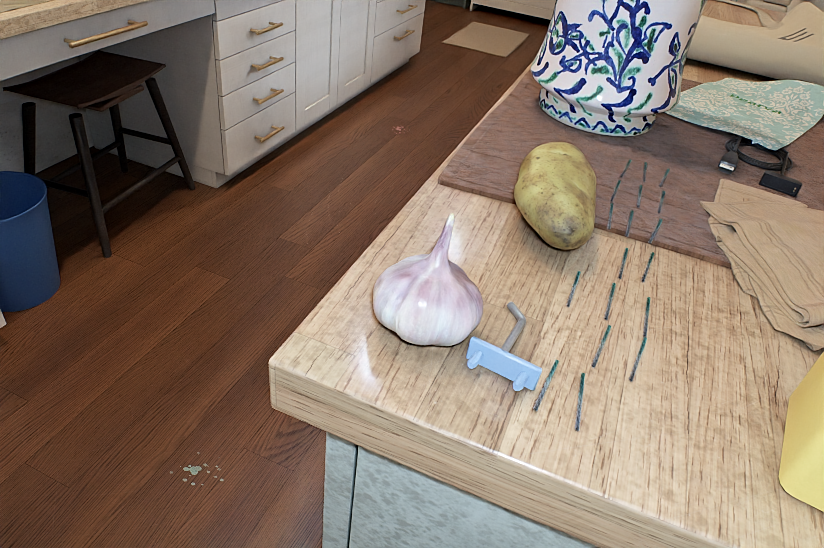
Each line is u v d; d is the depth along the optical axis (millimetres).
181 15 1643
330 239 1988
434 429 276
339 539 391
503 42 4114
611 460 271
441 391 294
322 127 2688
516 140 537
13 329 1512
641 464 271
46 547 1086
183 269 1781
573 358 323
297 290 1760
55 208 1963
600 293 373
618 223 437
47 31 1281
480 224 423
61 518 1134
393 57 3172
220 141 2039
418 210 429
